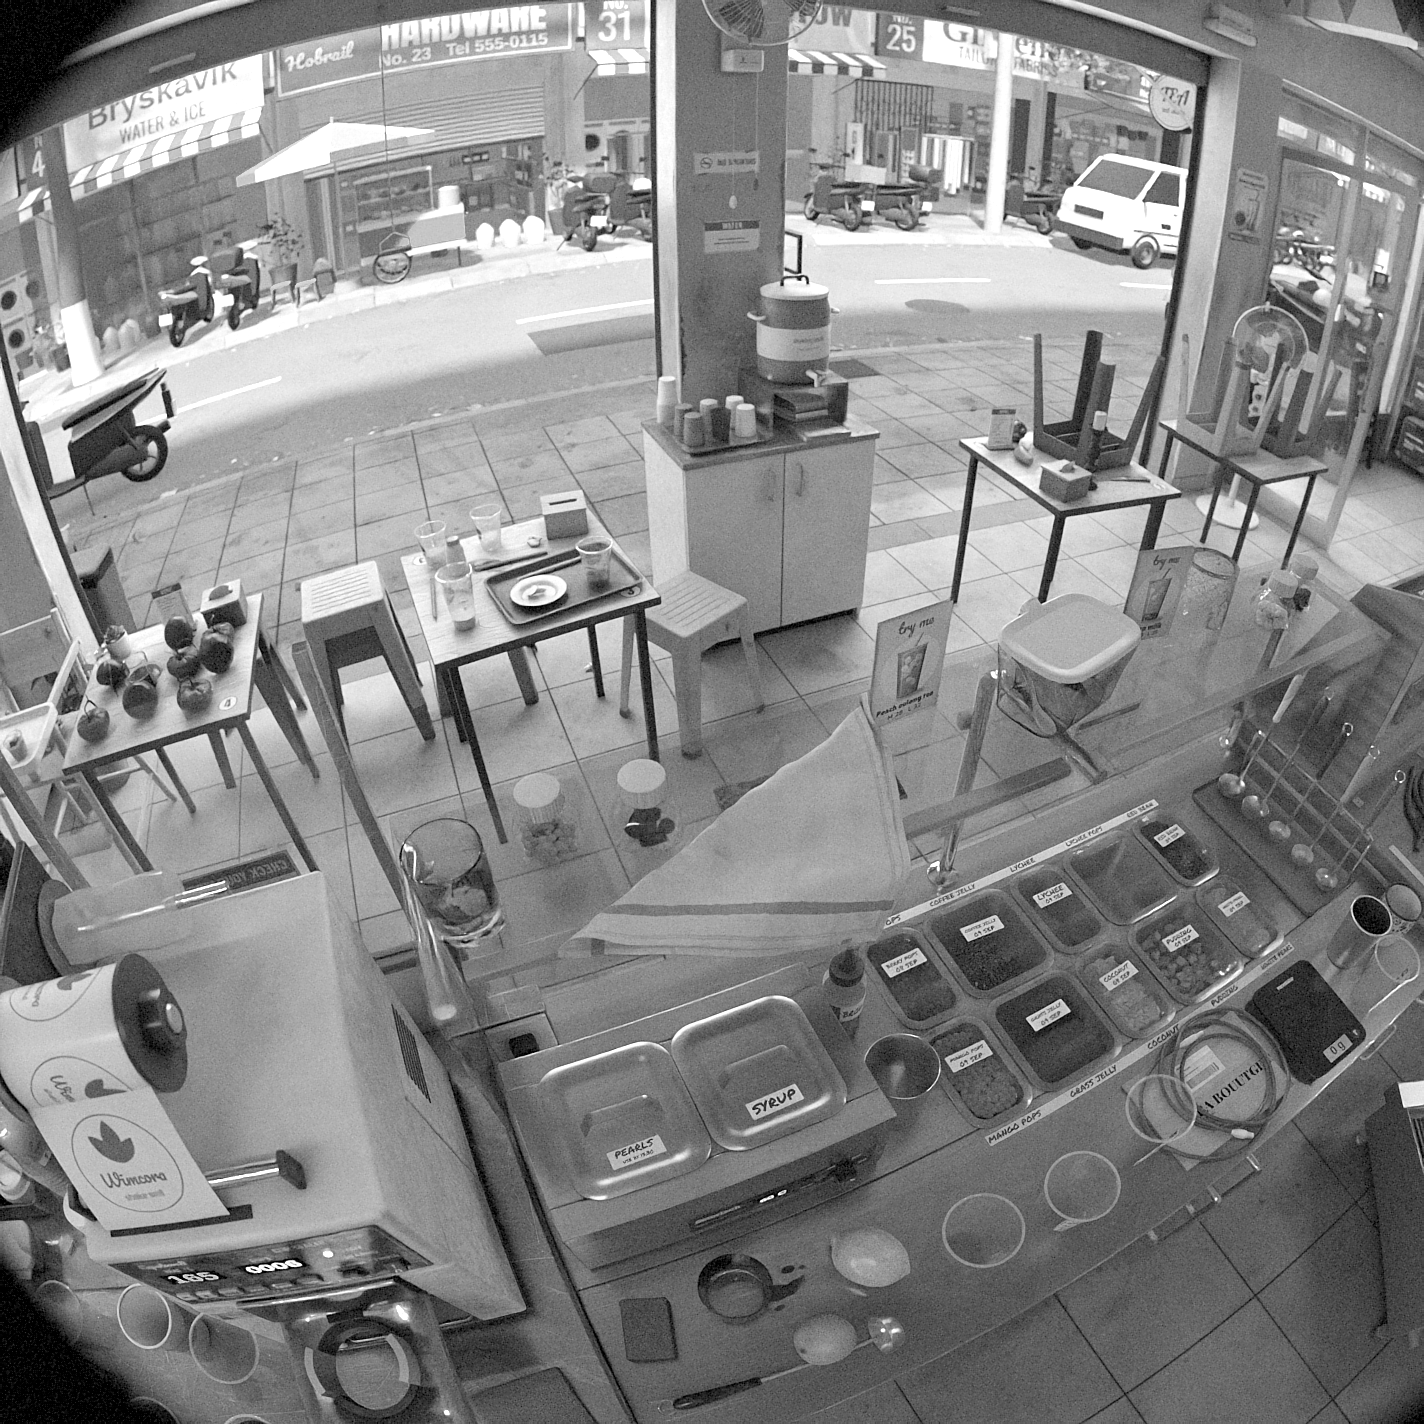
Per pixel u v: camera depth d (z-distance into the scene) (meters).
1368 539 4.291
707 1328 0.801
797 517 2.968
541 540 2.430
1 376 1.798
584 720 2.909
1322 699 1.306
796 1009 0.977
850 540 3.133
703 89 2.261
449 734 2.836
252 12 1.565
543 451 4.690
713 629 2.604
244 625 2.103
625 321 7.368
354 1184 0.482
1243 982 1.172
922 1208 0.930
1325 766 1.310
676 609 2.638
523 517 4.052
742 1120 0.865
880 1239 0.842
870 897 0.801
